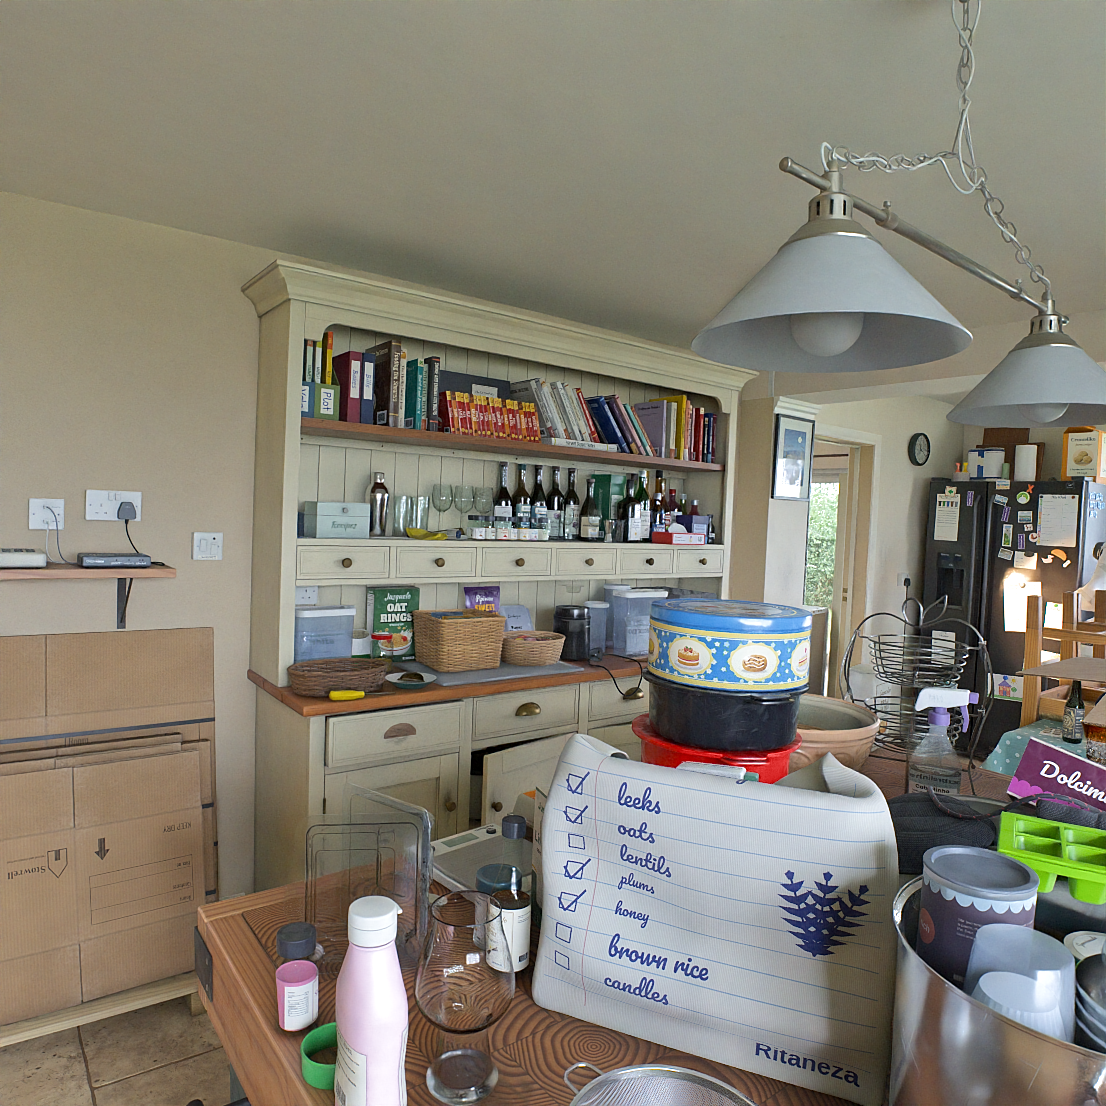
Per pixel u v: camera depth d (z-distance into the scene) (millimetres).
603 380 3303
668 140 1624
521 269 2549
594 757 797
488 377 2946
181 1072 1836
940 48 1241
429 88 1454
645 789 756
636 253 2345
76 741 2101
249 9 1219
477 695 2376
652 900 771
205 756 2214
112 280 2158
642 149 1671
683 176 1795
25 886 1878
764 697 1069
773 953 723
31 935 1875
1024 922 567
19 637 2030
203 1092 1775
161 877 2084
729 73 1360
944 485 4850
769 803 710
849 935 695
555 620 2888
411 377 2585
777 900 712
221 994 895
